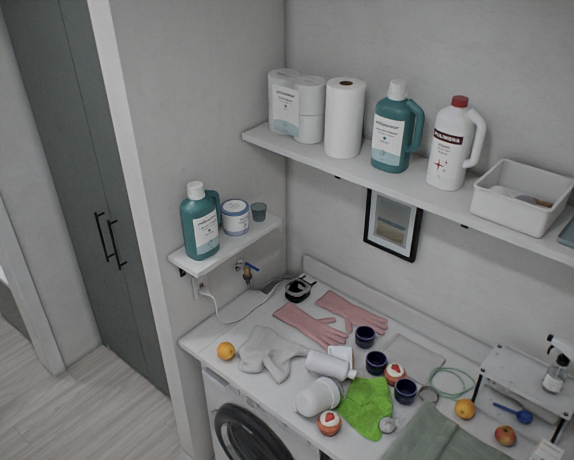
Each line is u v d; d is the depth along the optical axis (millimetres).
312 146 1766
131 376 3019
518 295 1700
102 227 2367
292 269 2428
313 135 1760
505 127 1480
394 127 1524
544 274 1607
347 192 1985
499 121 1483
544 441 1541
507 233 1355
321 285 2283
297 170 2108
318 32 1744
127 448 2652
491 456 1618
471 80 1482
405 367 1908
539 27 1310
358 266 2130
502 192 1389
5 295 3037
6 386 2969
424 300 1978
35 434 2721
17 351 3179
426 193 1516
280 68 1885
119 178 2046
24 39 2038
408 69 1593
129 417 2798
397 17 1541
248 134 1847
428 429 1688
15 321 3178
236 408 2080
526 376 1668
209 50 1609
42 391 2939
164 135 1603
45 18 1863
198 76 1615
